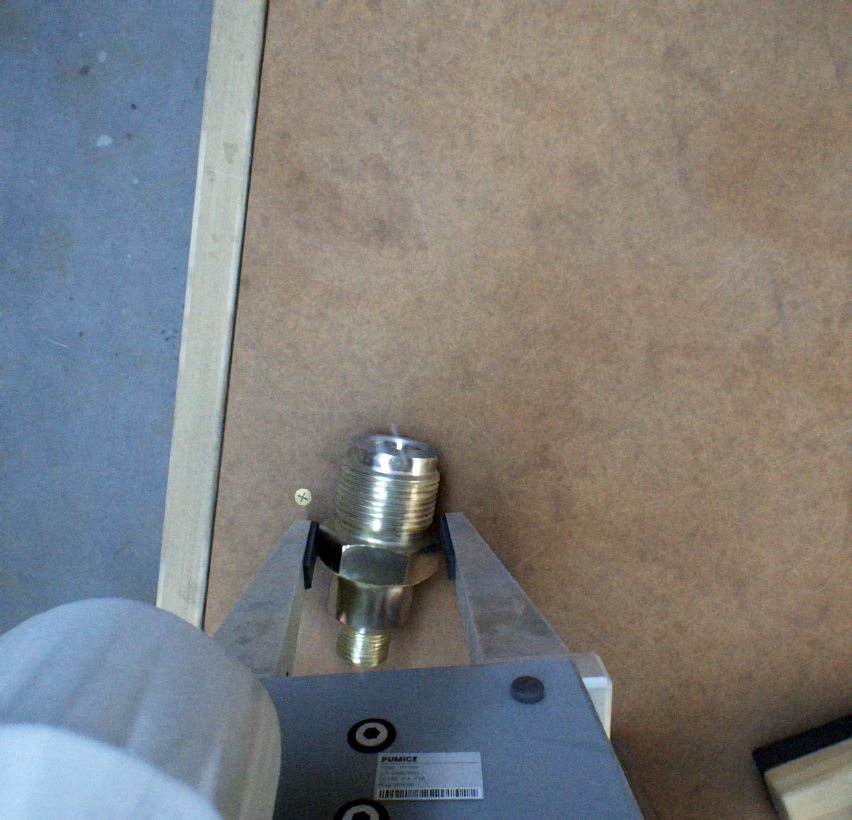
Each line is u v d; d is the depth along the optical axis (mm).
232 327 254
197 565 264
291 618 192
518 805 108
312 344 253
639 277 249
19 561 1205
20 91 1108
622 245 247
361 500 228
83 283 1145
